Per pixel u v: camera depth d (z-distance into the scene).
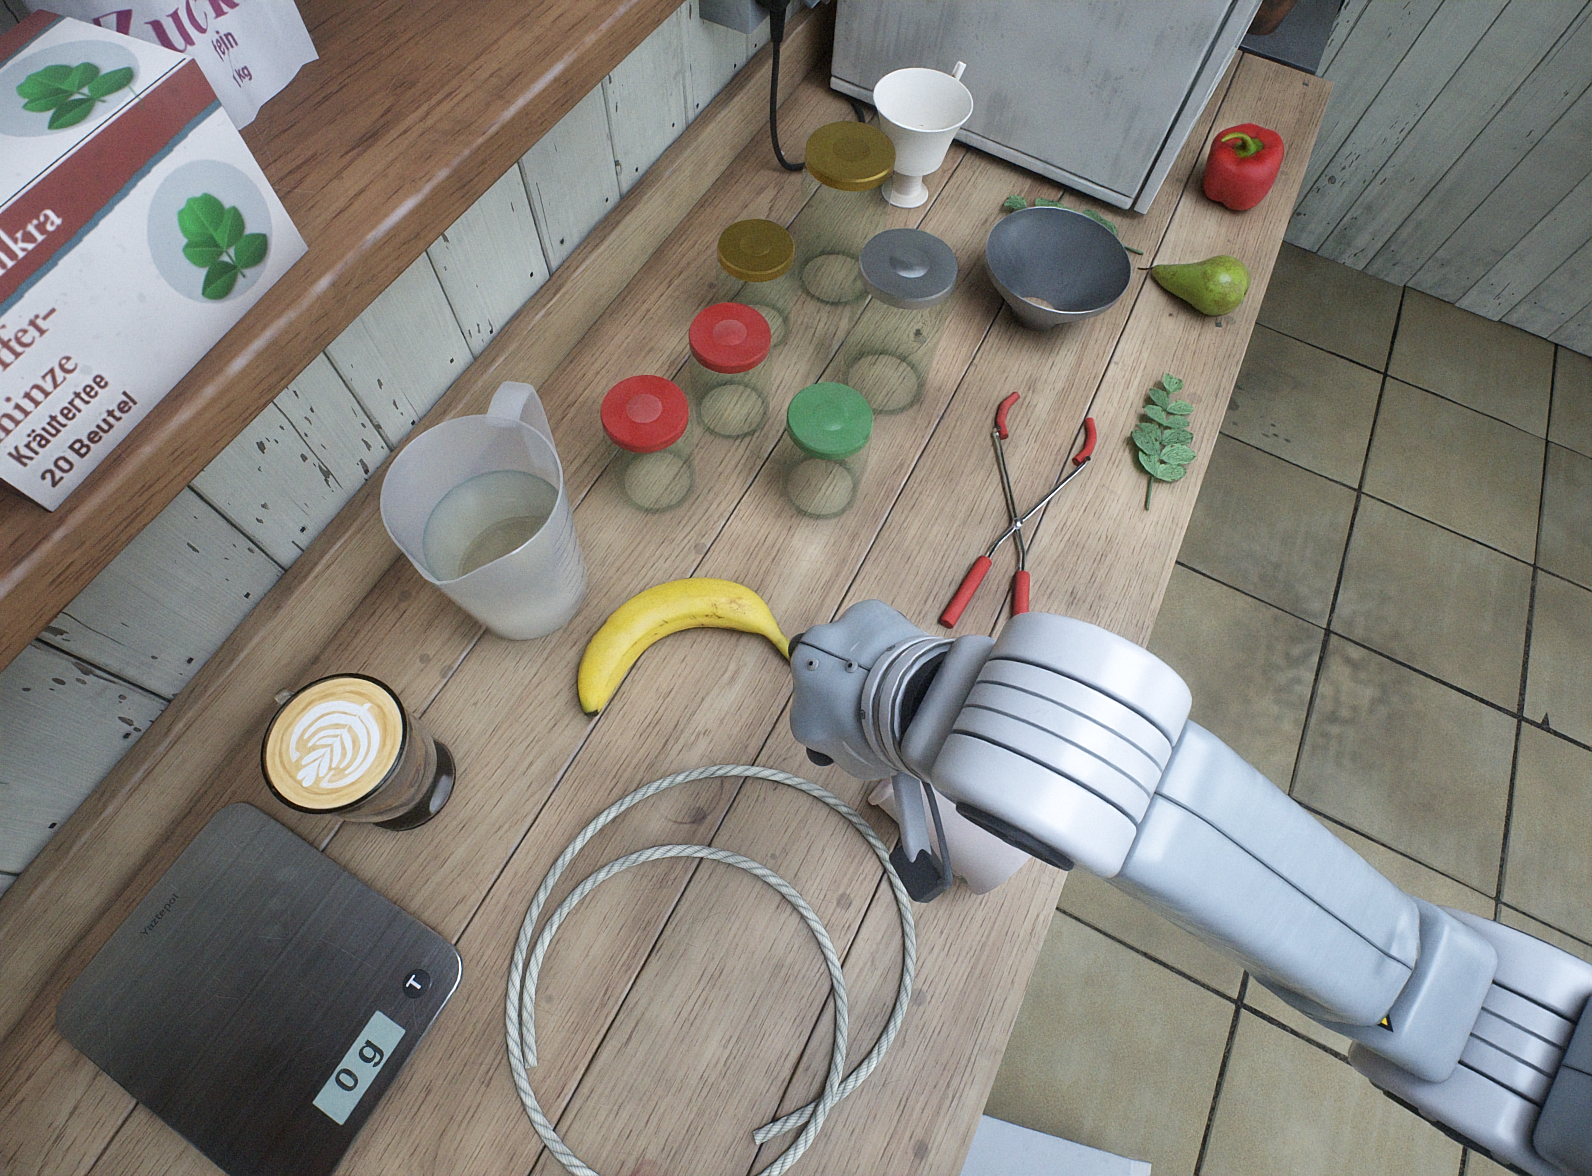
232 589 0.554
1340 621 1.695
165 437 0.248
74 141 0.204
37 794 0.483
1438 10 1.653
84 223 0.211
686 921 0.561
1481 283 2.034
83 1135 0.489
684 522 0.699
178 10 0.271
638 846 0.581
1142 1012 1.355
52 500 0.231
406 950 0.528
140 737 0.530
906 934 0.557
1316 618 1.694
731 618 0.634
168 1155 0.488
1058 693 0.247
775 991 0.544
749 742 0.618
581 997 0.537
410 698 0.621
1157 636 1.661
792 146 0.918
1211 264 0.791
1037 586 0.687
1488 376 2.014
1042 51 0.792
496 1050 0.521
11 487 0.222
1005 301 0.829
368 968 0.523
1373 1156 1.276
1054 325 0.816
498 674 0.632
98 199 0.212
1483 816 1.525
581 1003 0.536
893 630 0.356
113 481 0.239
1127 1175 1.142
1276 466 1.862
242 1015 0.507
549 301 0.709
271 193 0.259
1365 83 1.817
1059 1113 1.286
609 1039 0.527
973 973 0.554
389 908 0.539
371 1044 0.504
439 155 0.306
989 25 0.799
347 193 0.295
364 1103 0.490
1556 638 1.699
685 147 0.805
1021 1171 1.139
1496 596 1.738
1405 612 1.711
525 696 0.626
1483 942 0.328
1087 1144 1.269
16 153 0.201
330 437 0.576
